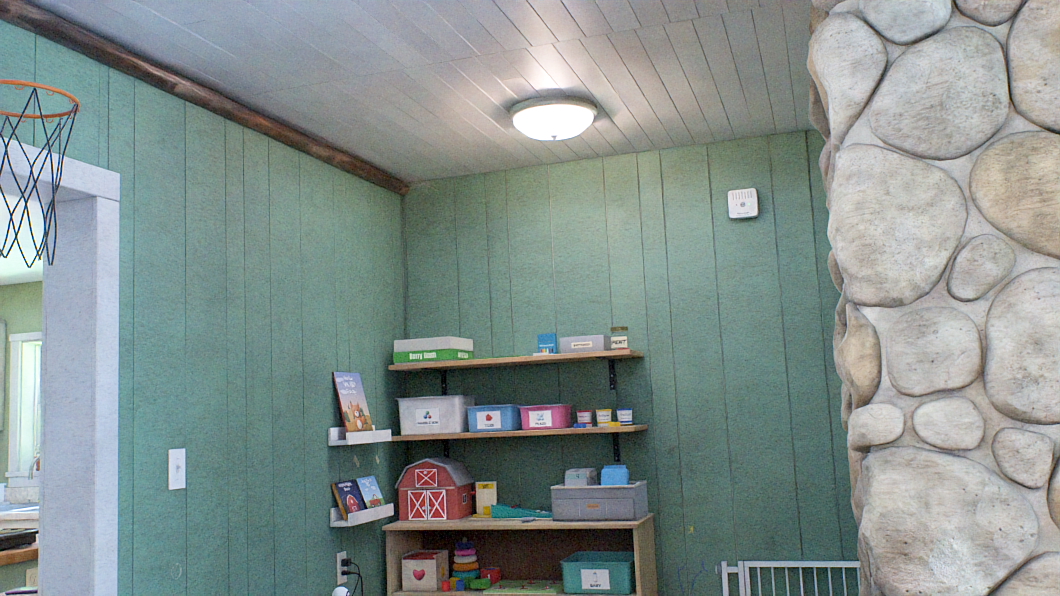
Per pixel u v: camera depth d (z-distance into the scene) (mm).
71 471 2404
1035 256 1716
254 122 3159
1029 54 1734
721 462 3753
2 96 2220
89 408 2407
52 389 2450
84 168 2427
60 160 2097
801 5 2577
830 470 3622
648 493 3830
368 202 3999
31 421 6337
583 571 3567
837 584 3574
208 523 2814
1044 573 1643
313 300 3501
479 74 2984
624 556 3774
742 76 3119
